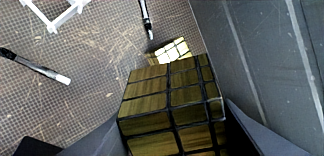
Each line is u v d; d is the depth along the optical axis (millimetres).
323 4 244
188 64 160
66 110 389
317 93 300
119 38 414
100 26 402
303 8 265
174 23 450
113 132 125
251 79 401
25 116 368
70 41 386
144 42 431
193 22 465
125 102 140
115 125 128
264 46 339
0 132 357
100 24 401
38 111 374
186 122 128
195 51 470
